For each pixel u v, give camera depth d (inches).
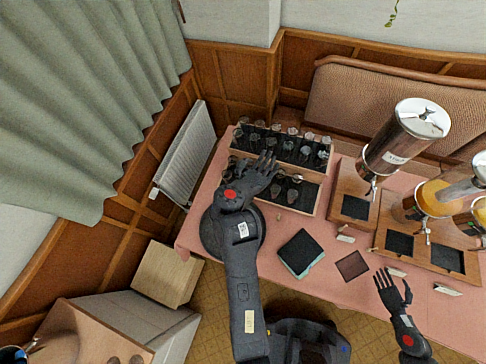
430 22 38.36
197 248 44.20
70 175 31.23
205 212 46.47
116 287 54.04
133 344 32.60
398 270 37.71
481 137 49.26
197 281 68.13
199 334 61.36
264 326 19.51
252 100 63.81
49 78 24.37
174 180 61.41
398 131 25.76
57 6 23.85
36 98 24.26
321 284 38.99
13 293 29.36
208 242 44.35
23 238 29.67
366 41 44.67
